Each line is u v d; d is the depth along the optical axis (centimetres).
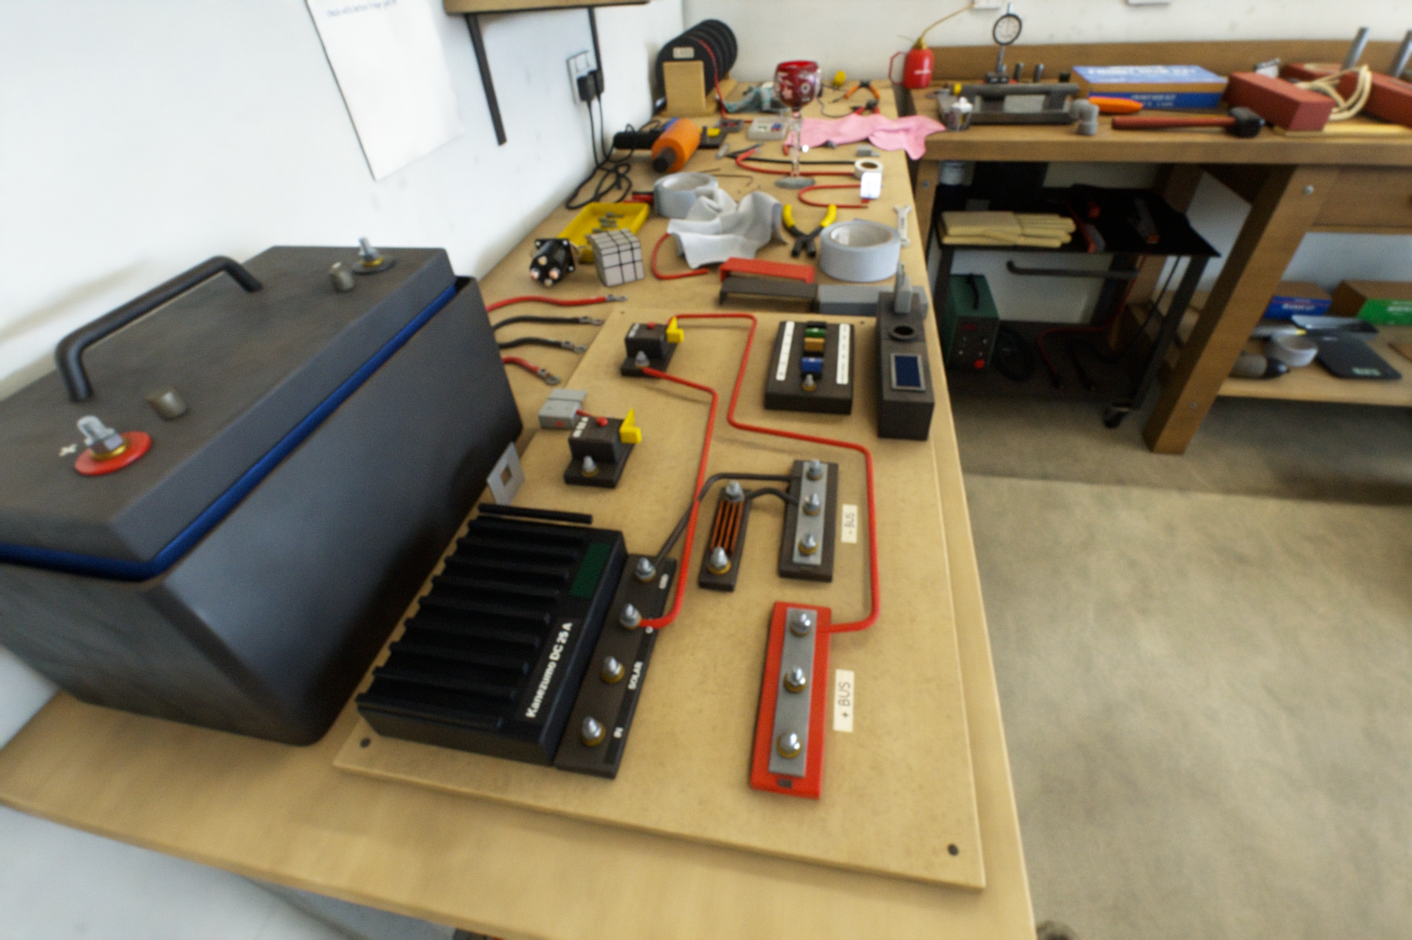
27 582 30.2
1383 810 108.8
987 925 30.5
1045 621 143.2
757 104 166.3
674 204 106.0
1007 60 180.6
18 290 39.8
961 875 31.2
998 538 163.0
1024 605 146.8
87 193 43.2
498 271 94.8
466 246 89.0
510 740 34.7
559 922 31.6
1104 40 175.1
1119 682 130.7
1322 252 199.1
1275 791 112.7
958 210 181.2
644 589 45.0
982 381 193.7
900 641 41.7
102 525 27.7
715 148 139.5
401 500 45.4
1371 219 135.8
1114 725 123.9
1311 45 165.1
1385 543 154.0
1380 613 139.2
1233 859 105.1
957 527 50.7
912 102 170.0
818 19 184.8
